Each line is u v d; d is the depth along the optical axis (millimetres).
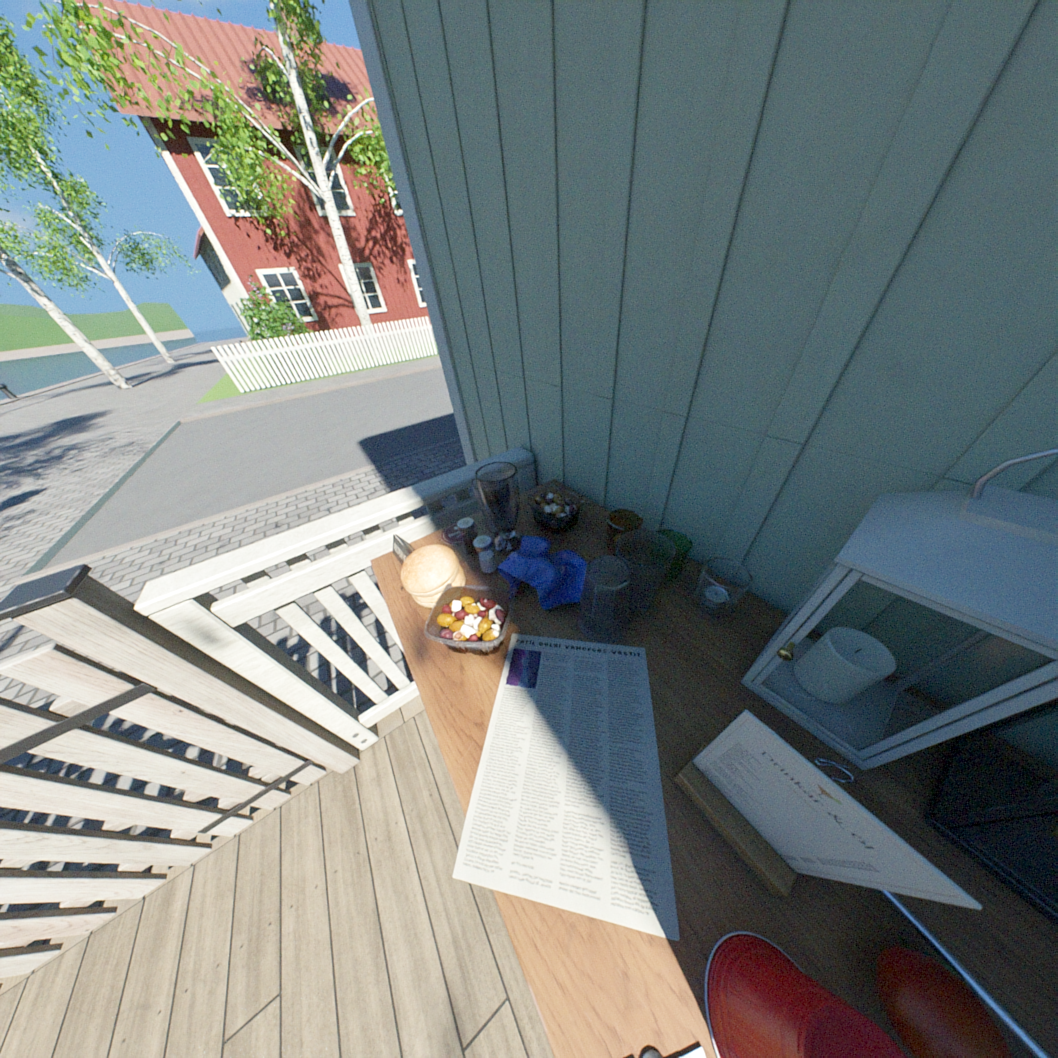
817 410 352
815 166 283
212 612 656
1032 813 228
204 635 660
